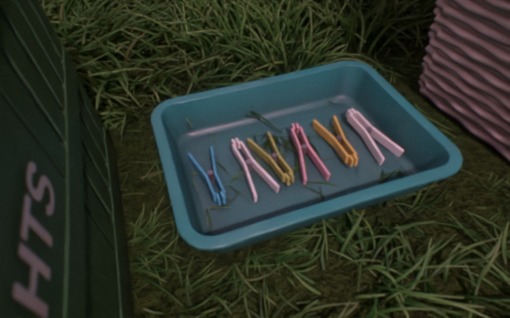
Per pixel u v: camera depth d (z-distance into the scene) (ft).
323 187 1.088
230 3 1.689
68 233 0.556
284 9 1.813
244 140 1.227
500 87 1.073
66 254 0.530
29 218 0.436
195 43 1.511
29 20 0.707
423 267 0.848
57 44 0.864
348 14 1.747
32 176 0.491
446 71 1.246
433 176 0.946
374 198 0.906
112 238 0.833
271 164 1.110
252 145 1.170
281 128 1.269
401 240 0.968
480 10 1.046
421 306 0.825
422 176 0.946
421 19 1.710
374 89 1.250
